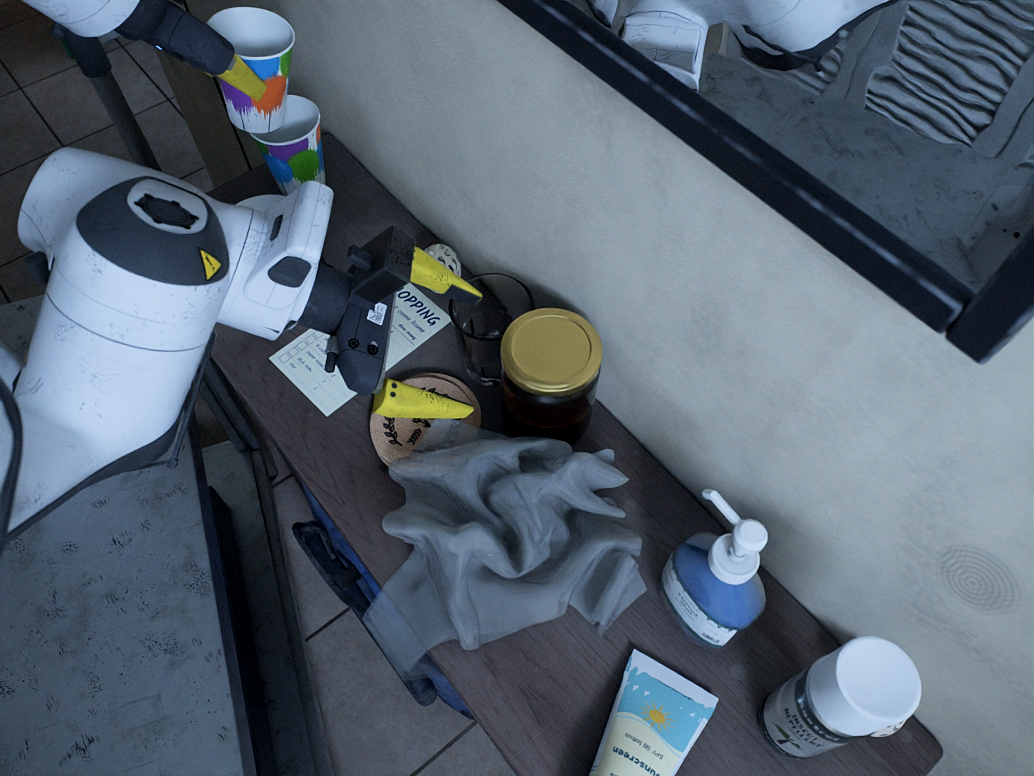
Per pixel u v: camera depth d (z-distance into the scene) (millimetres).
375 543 693
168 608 840
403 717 1366
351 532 699
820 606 651
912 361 425
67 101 2197
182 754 766
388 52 727
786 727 561
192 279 456
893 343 429
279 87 746
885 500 508
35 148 2099
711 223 495
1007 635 485
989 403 399
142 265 439
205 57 623
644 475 729
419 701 1121
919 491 477
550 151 599
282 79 742
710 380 596
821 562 612
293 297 556
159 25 618
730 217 478
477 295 694
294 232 523
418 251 673
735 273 503
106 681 801
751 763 603
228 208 560
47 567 863
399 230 571
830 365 479
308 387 776
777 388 534
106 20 569
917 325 409
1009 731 538
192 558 869
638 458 738
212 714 785
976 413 410
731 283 512
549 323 673
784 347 505
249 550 1365
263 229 557
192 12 1179
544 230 675
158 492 909
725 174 461
